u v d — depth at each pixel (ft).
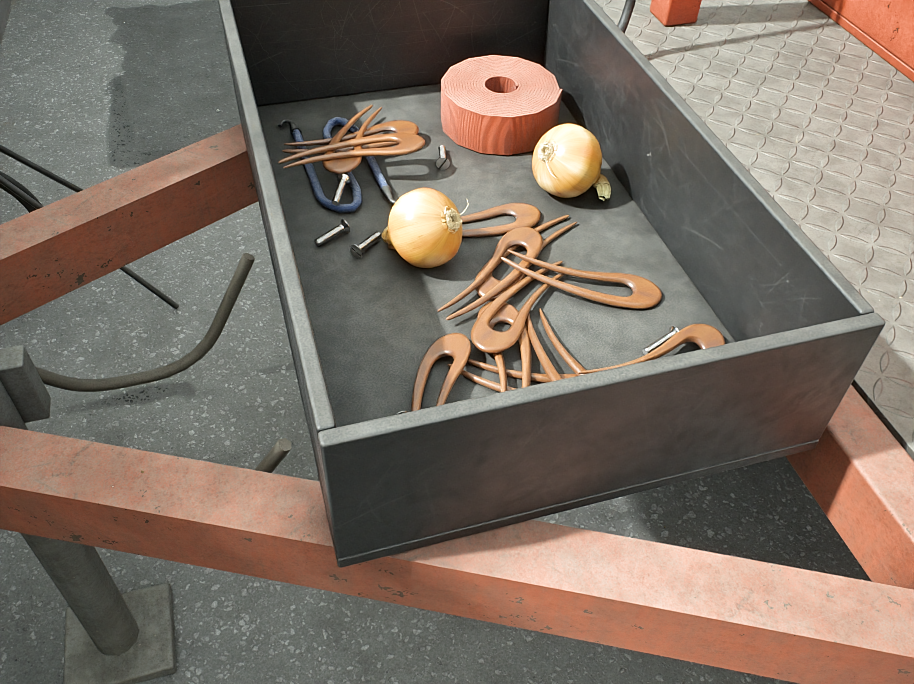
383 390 2.196
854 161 3.043
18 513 2.105
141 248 2.918
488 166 2.914
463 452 1.695
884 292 2.557
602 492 1.988
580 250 2.616
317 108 3.139
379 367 2.251
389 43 3.107
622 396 1.719
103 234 2.778
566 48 3.090
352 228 2.656
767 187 2.916
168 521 1.988
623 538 1.965
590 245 2.634
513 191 2.818
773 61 3.544
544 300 2.453
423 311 2.405
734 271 2.288
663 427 1.856
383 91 3.239
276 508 1.992
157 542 2.079
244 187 3.098
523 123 2.881
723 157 2.241
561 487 1.913
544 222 2.707
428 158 2.937
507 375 2.235
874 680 1.895
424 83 3.267
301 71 3.084
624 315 2.420
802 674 1.940
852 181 2.956
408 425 1.583
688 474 2.050
